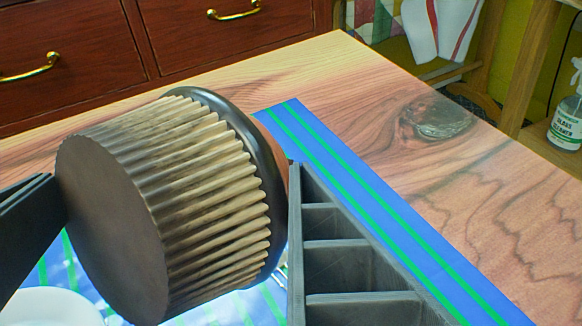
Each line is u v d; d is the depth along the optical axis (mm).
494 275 363
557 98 1565
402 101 561
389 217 417
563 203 415
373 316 65
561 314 334
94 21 721
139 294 109
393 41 1647
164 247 95
